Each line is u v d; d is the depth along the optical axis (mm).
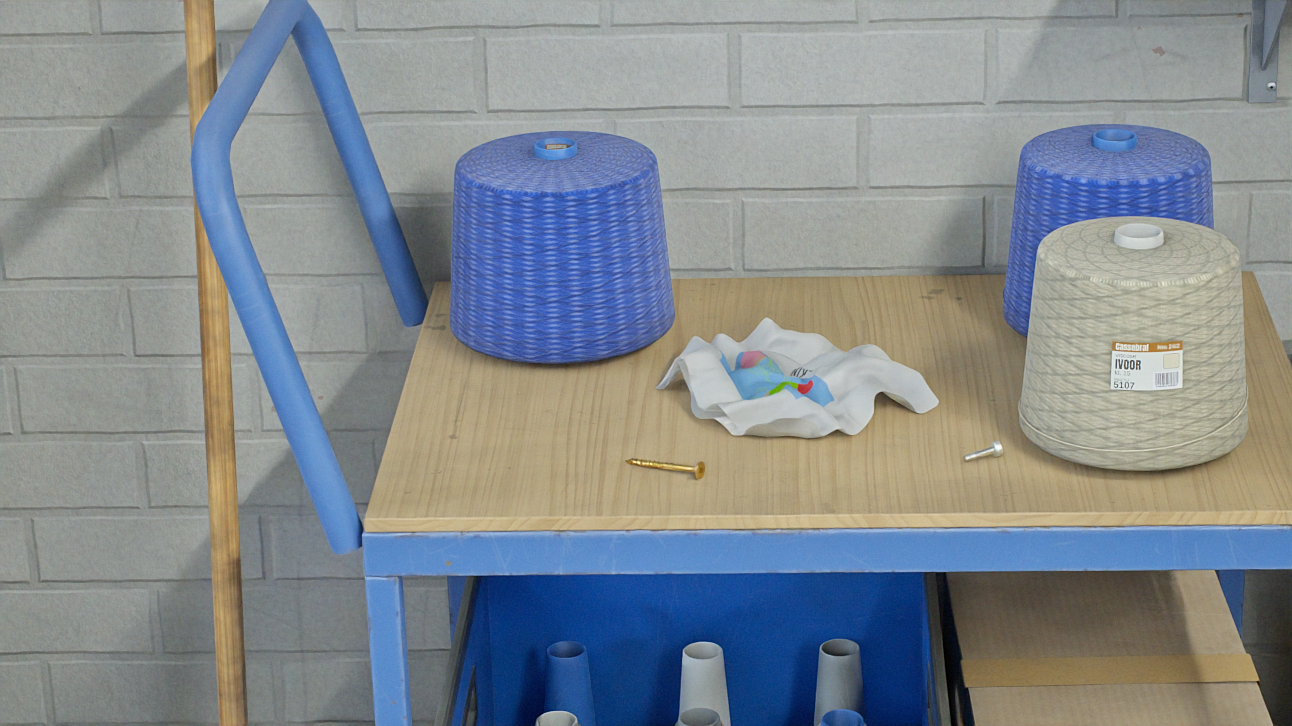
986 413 2402
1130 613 2646
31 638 2884
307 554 2839
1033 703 2501
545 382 2487
